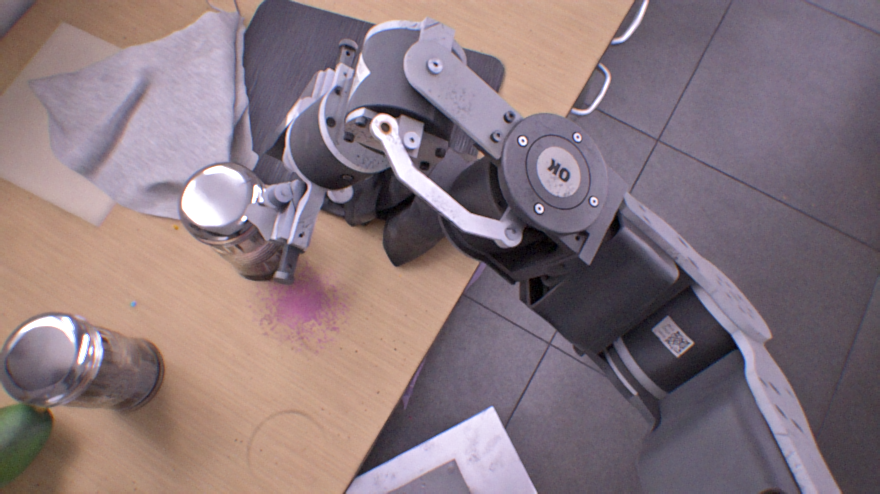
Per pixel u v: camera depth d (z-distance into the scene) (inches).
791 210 58.45
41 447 22.18
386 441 51.84
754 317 13.66
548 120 12.03
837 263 56.88
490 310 55.41
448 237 13.85
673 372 13.60
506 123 11.77
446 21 29.17
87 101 27.23
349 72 16.48
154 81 27.30
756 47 63.99
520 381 53.42
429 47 11.37
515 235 11.70
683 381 13.71
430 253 25.65
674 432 10.70
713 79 62.78
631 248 12.19
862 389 53.40
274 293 25.09
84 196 26.32
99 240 25.73
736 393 10.39
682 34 64.42
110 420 23.53
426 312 24.89
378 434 23.55
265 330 24.62
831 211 58.45
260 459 23.13
